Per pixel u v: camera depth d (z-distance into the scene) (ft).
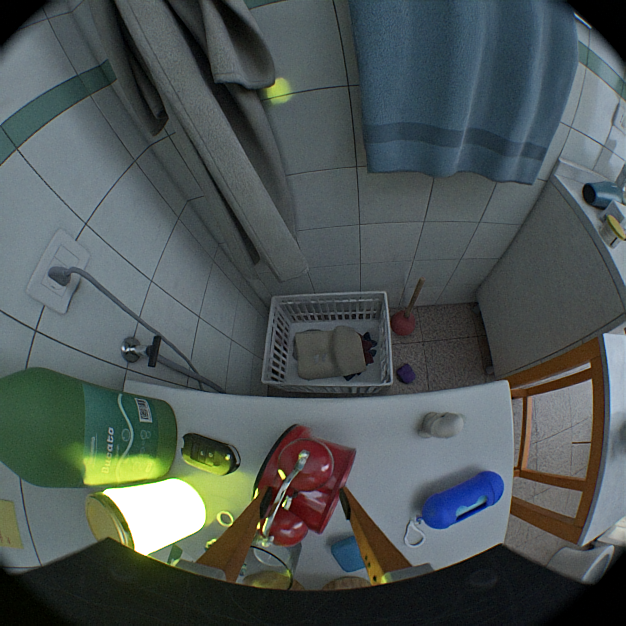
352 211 1.994
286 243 1.642
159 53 0.438
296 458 0.393
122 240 1.170
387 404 0.703
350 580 0.397
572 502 1.168
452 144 0.988
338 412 0.724
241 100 0.922
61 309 0.733
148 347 1.157
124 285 1.203
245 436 0.739
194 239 1.980
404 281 3.021
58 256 0.706
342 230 2.227
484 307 2.891
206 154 0.951
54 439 0.282
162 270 1.569
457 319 3.428
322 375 3.409
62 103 0.437
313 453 0.401
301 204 1.944
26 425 0.221
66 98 0.443
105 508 0.296
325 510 0.368
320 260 2.688
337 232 2.257
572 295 1.163
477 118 0.838
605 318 0.766
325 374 3.404
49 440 0.267
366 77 0.750
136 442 0.557
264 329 3.667
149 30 0.315
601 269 0.784
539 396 2.455
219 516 0.595
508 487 0.445
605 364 0.552
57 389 0.351
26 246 0.522
